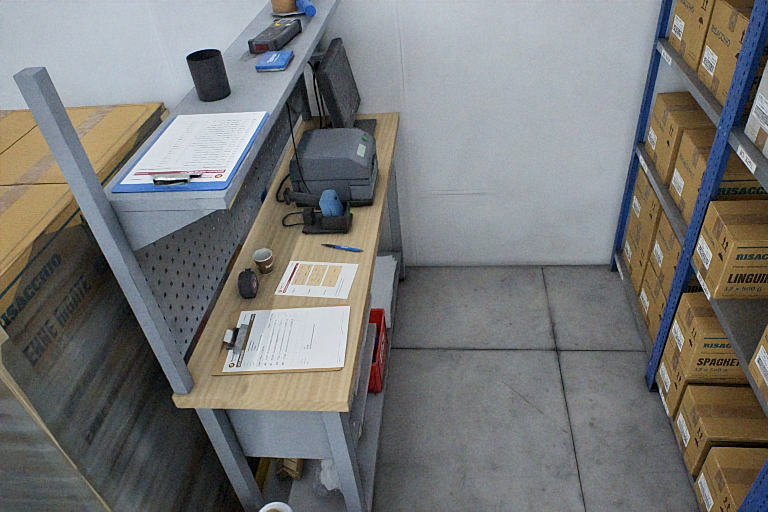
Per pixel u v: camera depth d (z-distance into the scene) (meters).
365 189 1.849
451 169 2.655
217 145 1.180
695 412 1.839
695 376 1.916
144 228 1.085
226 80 1.374
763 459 1.682
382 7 2.232
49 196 1.167
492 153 2.583
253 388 1.344
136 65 2.482
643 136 2.440
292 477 1.928
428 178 2.697
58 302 1.105
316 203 1.766
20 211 1.131
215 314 1.556
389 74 2.398
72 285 1.145
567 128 2.473
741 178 1.772
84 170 0.984
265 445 1.578
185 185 1.063
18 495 1.253
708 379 1.918
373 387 2.147
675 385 2.012
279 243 1.784
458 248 2.941
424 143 2.584
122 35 2.404
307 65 2.408
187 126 1.267
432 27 2.262
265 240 1.803
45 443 1.095
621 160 2.544
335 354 1.399
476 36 2.267
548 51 2.277
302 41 1.662
